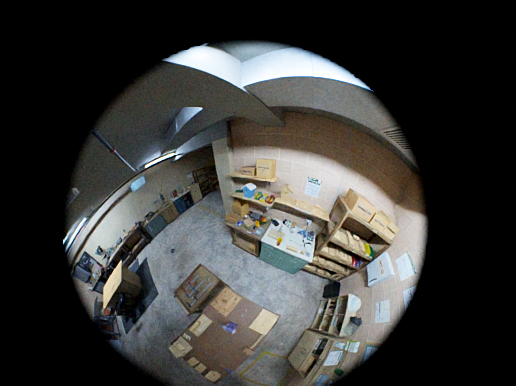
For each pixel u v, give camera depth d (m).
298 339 0.593
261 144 1.046
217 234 2.816
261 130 0.876
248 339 0.477
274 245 1.392
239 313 0.756
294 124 0.597
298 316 1.021
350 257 0.806
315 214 1.048
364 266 0.533
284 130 0.731
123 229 1.478
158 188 2.672
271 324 0.602
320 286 1.373
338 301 0.624
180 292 0.900
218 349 0.335
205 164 4.297
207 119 0.439
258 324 0.623
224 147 1.249
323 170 0.798
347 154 0.422
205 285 1.038
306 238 1.415
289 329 0.844
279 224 1.709
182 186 3.742
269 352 0.491
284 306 1.270
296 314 1.069
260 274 1.881
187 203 4.018
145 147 0.529
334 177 0.741
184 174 3.547
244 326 0.621
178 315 1.010
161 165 2.327
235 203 1.934
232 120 0.893
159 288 1.389
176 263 2.055
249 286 1.695
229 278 1.846
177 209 3.530
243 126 0.927
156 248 2.385
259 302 1.416
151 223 2.494
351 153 0.371
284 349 0.484
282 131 0.755
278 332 0.845
